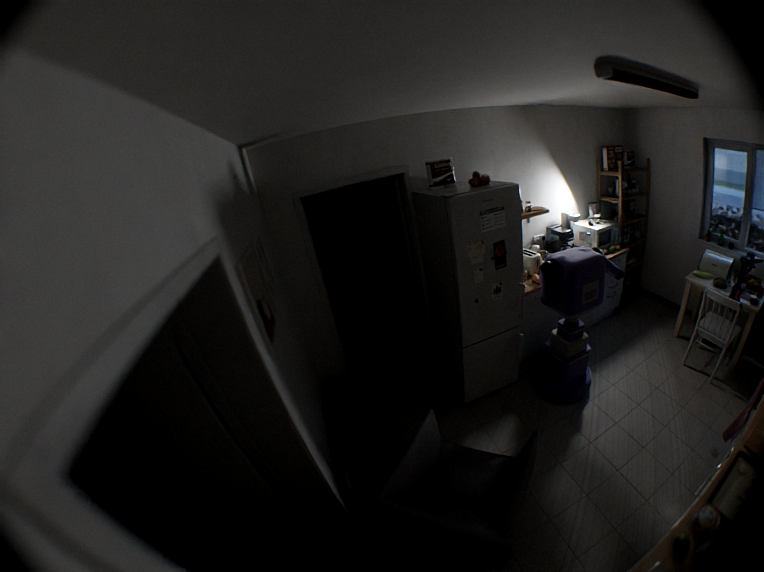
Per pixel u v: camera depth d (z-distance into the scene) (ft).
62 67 0.798
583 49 2.247
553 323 8.738
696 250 7.240
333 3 1.292
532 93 5.513
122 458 3.224
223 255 3.132
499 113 7.715
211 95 2.270
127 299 1.296
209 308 3.173
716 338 5.073
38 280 0.709
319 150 7.138
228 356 3.424
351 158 7.380
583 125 8.410
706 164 6.042
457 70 3.291
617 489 4.401
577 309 6.193
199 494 3.849
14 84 0.521
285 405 3.880
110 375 0.969
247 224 5.062
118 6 0.663
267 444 4.043
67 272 0.880
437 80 3.778
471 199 6.090
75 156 0.978
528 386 8.270
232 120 3.470
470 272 6.699
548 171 8.727
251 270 4.276
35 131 0.692
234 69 1.882
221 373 3.480
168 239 1.947
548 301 6.964
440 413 8.334
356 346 12.588
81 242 0.998
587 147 8.748
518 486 3.714
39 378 0.616
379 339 12.700
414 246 8.726
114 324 1.138
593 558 3.349
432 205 6.844
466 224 6.264
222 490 3.957
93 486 3.908
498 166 8.298
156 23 0.918
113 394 2.950
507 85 4.517
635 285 10.452
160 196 1.923
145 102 1.772
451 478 4.857
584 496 4.655
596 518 4.072
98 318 1.030
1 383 0.454
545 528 4.392
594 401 6.849
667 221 8.327
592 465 5.231
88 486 3.885
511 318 7.499
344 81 3.094
